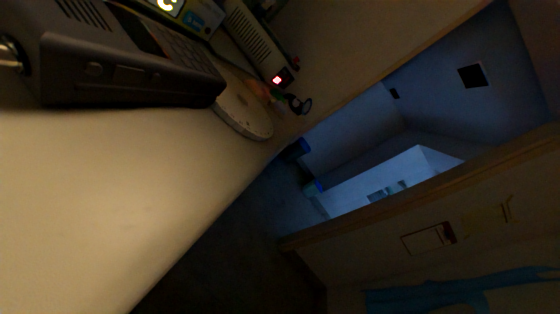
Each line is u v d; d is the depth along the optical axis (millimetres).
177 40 107
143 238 62
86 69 53
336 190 2419
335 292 1275
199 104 138
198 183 100
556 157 585
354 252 1125
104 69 59
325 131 2830
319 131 2862
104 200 57
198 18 178
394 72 1836
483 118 1051
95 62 54
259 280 1006
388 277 1110
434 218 864
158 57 80
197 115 136
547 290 582
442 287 764
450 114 1373
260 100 303
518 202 691
